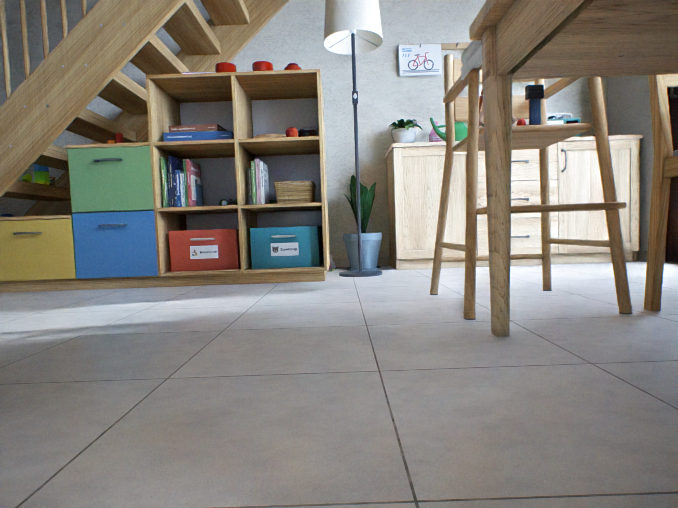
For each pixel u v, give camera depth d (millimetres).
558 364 829
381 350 968
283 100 2685
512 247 2800
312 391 735
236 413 655
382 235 3200
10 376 876
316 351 979
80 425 633
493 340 1019
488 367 826
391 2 3101
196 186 2453
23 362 974
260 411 660
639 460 488
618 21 754
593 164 2776
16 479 495
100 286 2349
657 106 1226
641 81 2792
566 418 599
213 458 526
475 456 509
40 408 702
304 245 2362
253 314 1456
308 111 2689
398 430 581
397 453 522
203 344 1078
